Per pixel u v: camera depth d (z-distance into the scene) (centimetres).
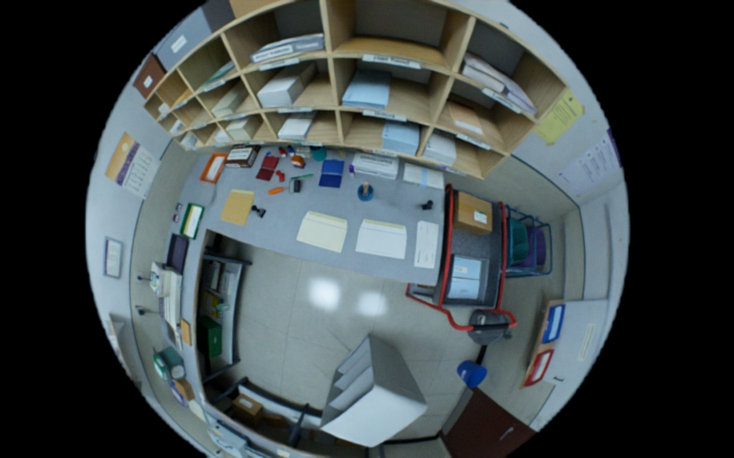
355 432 46.2
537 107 17.0
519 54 12.6
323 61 38.8
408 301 147.5
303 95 39.3
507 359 83.0
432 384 120.7
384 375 72.2
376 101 34.5
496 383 76.9
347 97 35.2
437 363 128.1
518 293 106.7
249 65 24.1
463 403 97.9
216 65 26.2
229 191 86.8
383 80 37.7
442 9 12.2
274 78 35.5
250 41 19.0
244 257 160.2
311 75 40.0
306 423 91.0
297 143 54.7
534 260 74.8
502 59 18.6
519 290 106.6
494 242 87.7
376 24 23.2
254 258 159.9
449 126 35.1
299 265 157.9
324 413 63.3
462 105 38.1
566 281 52.8
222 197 86.0
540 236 88.1
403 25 21.9
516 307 103.0
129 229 42.7
